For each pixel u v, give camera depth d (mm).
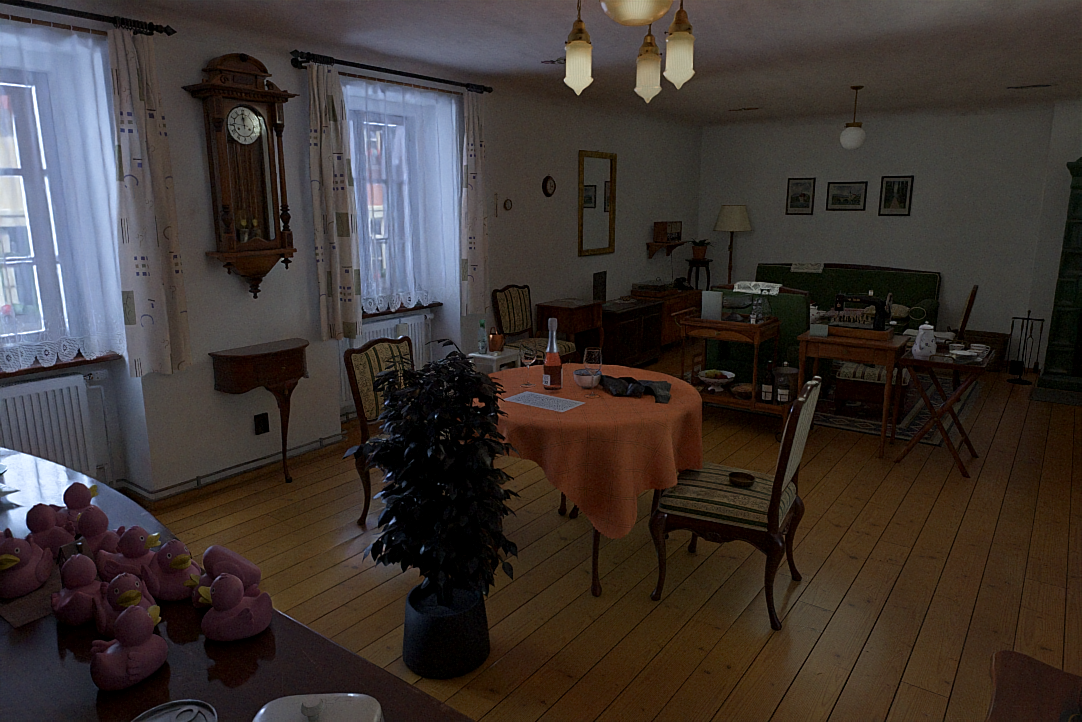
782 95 6166
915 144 7171
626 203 7250
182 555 967
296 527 3558
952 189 7049
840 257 7774
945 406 4195
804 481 4124
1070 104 6205
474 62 4661
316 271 4381
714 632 2684
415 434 2183
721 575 3092
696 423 2916
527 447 2743
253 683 804
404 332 5229
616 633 2680
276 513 3719
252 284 3939
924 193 7197
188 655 854
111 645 818
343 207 4246
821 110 7192
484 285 5309
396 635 2671
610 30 3800
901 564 3182
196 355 3840
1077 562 3195
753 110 7176
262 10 3381
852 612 2812
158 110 3419
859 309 7319
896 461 4408
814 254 7931
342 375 4878
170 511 3746
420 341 5431
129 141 3324
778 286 5203
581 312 6049
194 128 3683
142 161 3322
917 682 2403
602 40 4036
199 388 3876
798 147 7838
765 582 2698
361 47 4204
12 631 903
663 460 2750
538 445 2722
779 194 8045
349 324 4400
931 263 7266
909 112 7128
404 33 3856
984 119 6797
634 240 7473
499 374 3447
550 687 2383
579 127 6427
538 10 3391
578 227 6598
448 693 2355
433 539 2290
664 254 8058
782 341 5276
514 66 4801
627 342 6580
